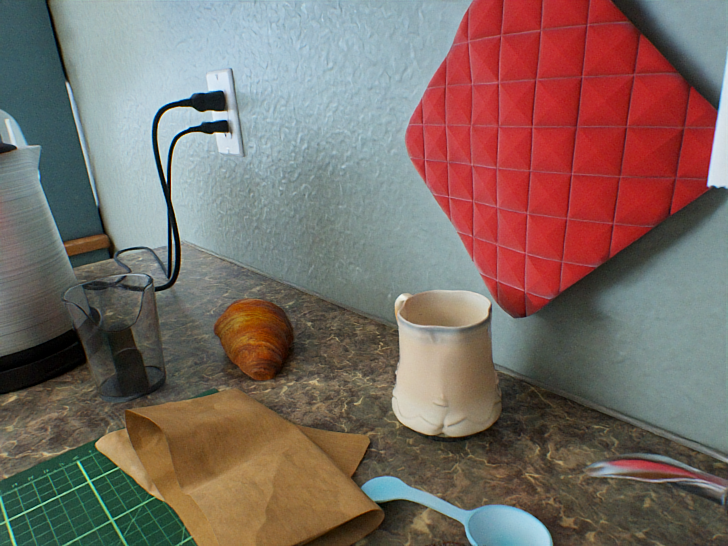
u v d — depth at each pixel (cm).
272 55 61.3
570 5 32.4
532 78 35.0
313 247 66.2
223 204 81.9
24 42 117.8
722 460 35.1
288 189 66.8
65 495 36.0
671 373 36.7
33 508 35.0
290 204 67.4
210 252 89.4
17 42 117.0
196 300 69.7
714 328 33.8
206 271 80.9
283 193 67.9
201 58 74.2
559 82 33.9
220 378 50.1
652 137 31.3
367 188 55.3
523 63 35.3
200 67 75.1
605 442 37.7
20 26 116.7
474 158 41.0
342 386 47.2
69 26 113.9
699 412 36.0
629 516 31.4
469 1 40.3
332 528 29.2
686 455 35.9
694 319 34.5
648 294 36.3
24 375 50.6
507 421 40.8
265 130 67.0
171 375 51.3
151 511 34.0
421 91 46.3
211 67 72.8
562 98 33.9
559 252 36.3
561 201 35.5
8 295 49.6
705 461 35.2
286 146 64.4
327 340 56.0
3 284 49.2
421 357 36.8
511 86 36.2
